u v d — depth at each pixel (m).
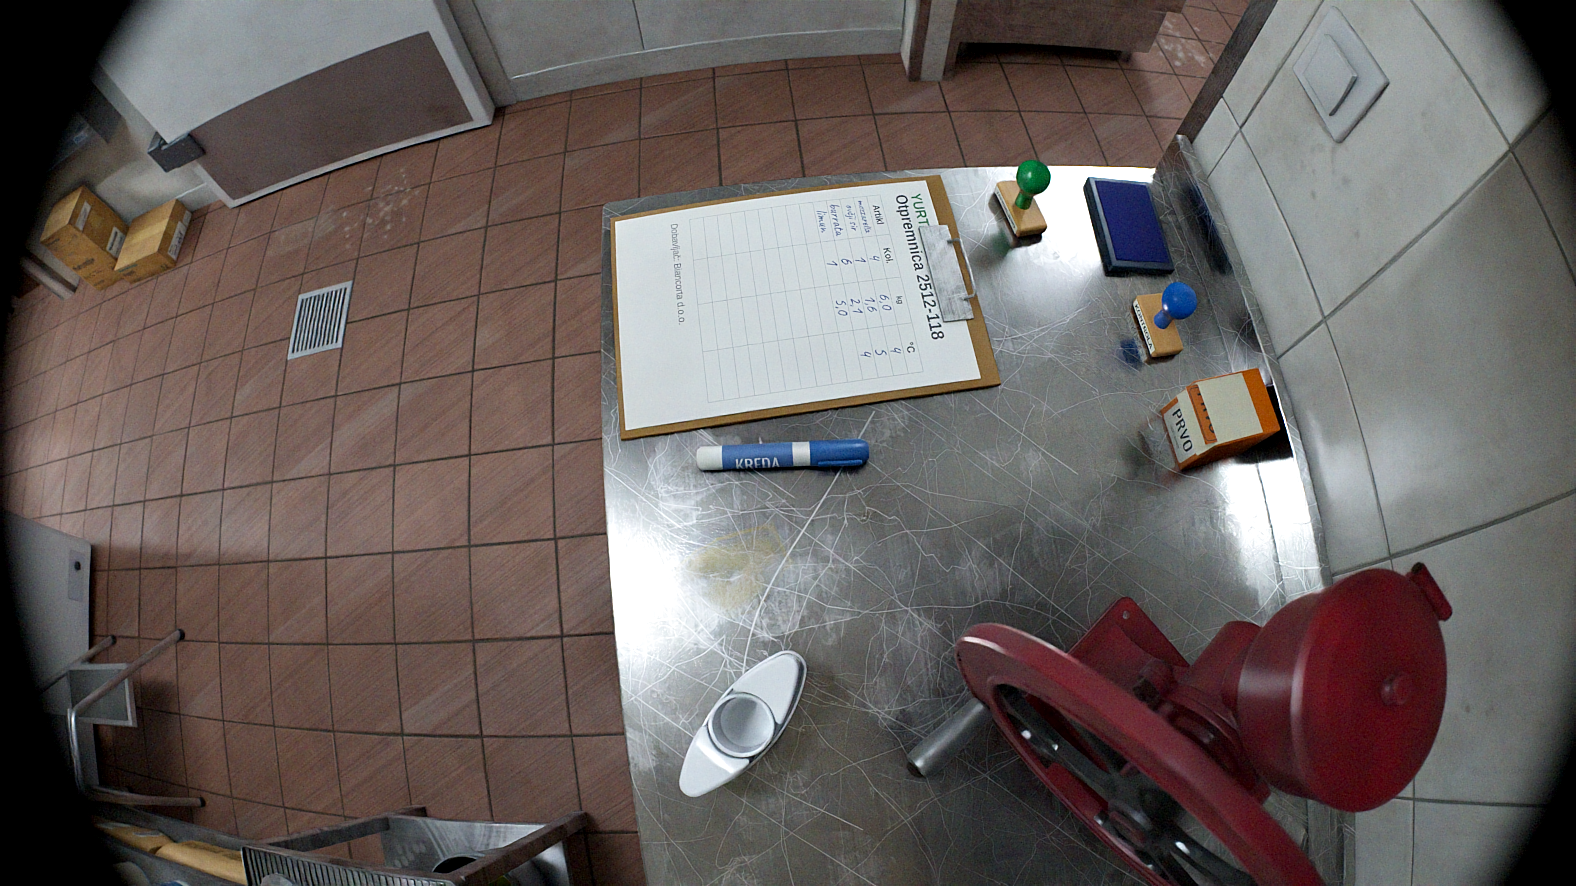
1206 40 1.978
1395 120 0.354
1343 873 0.421
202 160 1.484
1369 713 0.227
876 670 0.542
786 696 0.464
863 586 0.562
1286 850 0.198
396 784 1.279
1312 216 0.483
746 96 1.815
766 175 1.730
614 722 1.344
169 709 1.278
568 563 1.439
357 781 1.274
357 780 1.274
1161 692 0.352
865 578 0.564
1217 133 0.592
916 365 0.612
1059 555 0.570
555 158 1.754
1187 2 2.047
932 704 0.534
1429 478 0.385
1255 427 0.530
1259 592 0.558
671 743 0.523
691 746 0.456
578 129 1.784
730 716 0.521
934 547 0.571
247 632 1.361
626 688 0.535
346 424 1.526
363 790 1.268
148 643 1.328
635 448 0.594
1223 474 0.591
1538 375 0.269
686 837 0.500
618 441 0.595
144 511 1.443
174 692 1.295
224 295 1.650
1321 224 0.473
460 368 1.571
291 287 1.649
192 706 1.288
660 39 1.722
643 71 1.820
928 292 0.633
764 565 0.566
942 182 0.673
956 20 1.619
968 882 0.490
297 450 1.505
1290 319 0.542
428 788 1.281
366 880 0.706
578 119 1.796
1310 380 0.526
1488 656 0.315
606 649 1.388
